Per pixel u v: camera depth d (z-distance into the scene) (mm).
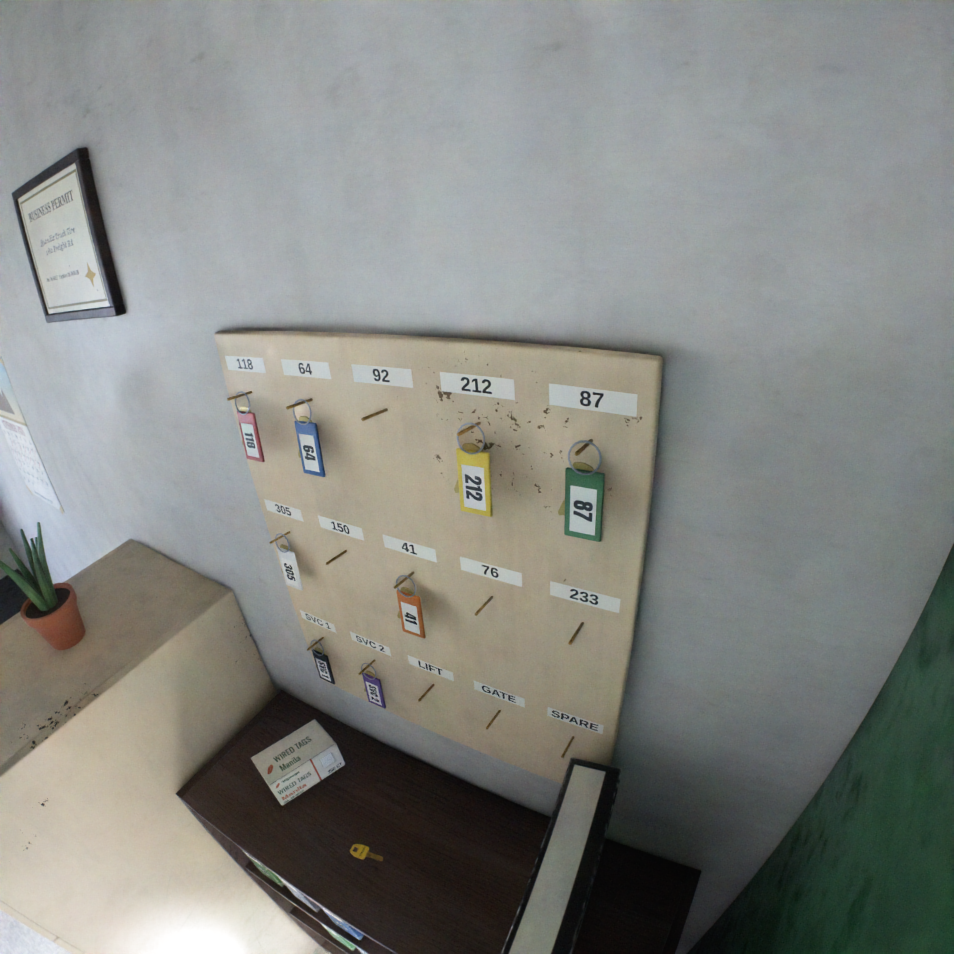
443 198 412
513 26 318
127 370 797
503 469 488
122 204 618
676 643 505
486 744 732
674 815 639
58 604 798
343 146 430
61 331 875
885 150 248
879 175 257
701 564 452
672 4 265
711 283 345
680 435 410
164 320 681
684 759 578
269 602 897
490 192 391
